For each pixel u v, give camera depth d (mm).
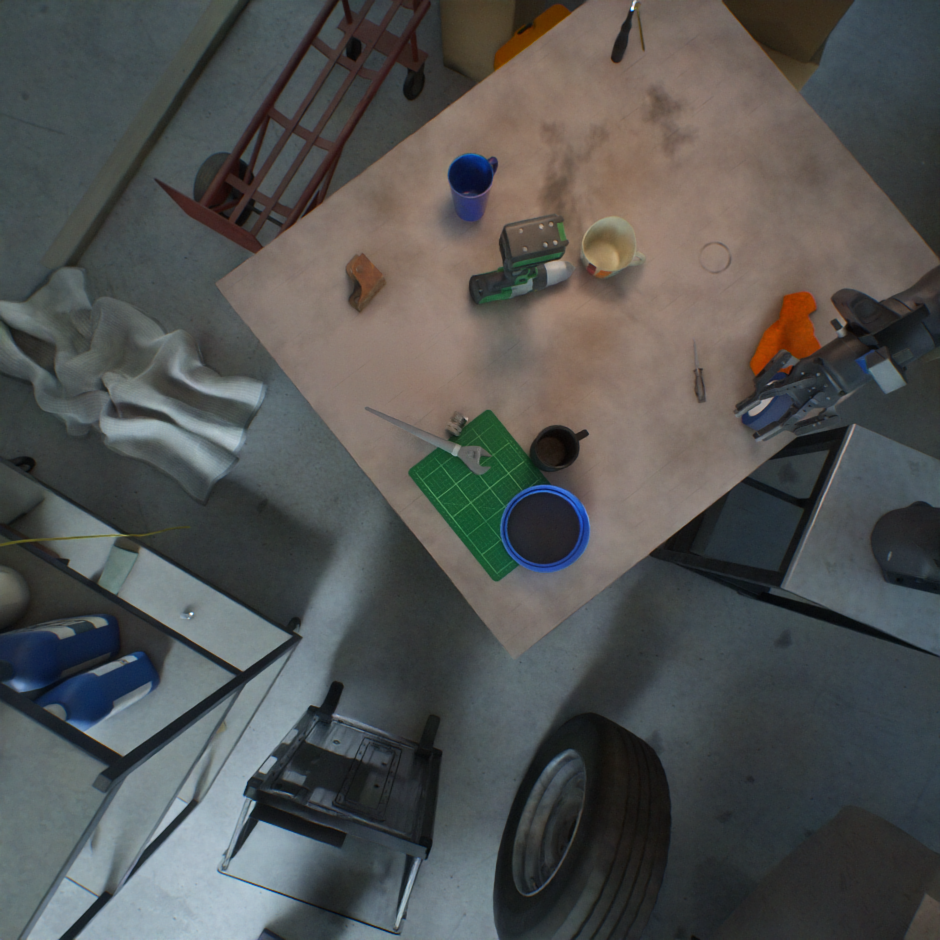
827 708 1813
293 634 1682
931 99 1884
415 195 1057
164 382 1813
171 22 1895
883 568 1031
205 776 1655
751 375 1045
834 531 1039
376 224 1056
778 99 1063
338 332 1048
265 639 1669
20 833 816
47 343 1842
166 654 1271
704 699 1814
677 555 1589
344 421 1043
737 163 1059
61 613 1274
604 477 1039
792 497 1701
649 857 1189
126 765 836
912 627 1033
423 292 1051
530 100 1064
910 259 1052
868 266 1052
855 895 872
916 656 1819
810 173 1058
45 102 1885
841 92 1885
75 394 1742
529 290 1019
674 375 1045
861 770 1806
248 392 1805
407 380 1045
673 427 1042
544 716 1813
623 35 1006
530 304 1050
